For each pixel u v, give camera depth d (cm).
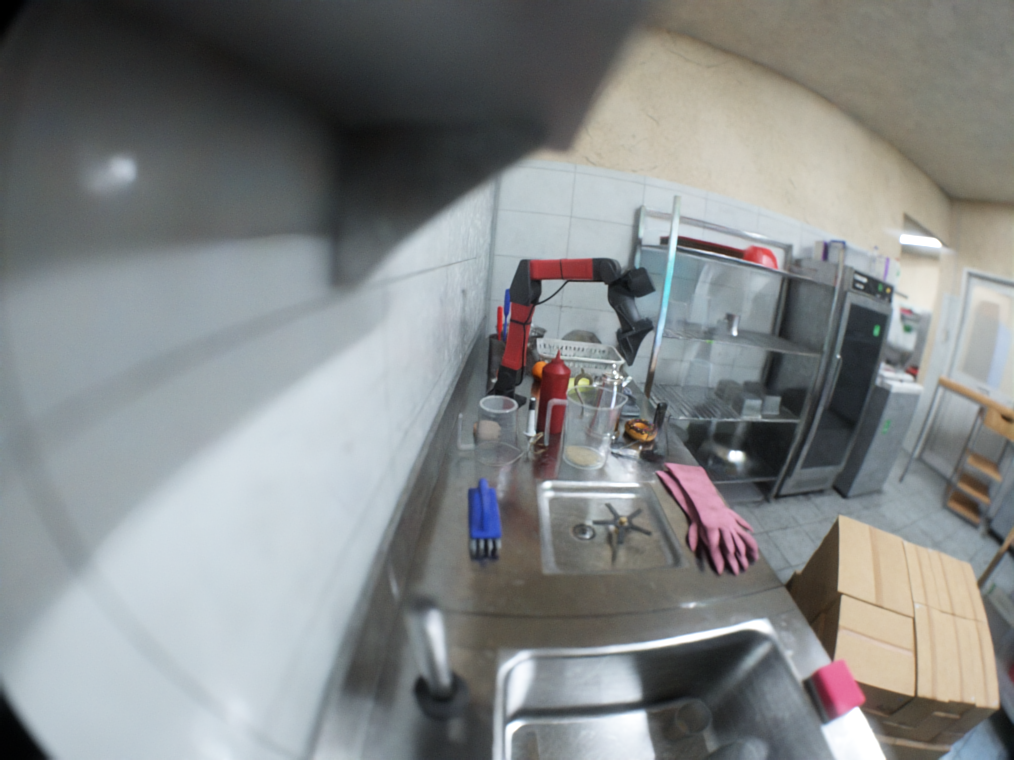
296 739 13.9
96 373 6.7
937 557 64.9
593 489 80.9
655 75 158.9
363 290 34.6
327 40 10.4
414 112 21.6
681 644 40.5
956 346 188.3
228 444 15.5
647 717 46.1
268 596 17.2
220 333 14.7
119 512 7.1
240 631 13.2
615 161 176.5
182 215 10.4
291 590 20.3
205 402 13.7
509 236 188.3
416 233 26.4
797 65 134.4
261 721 11.3
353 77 14.8
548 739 42.4
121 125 5.2
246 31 7.6
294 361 22.9
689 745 38.0
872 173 170.1
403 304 49.3
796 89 154.9
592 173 178.3
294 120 17.0
